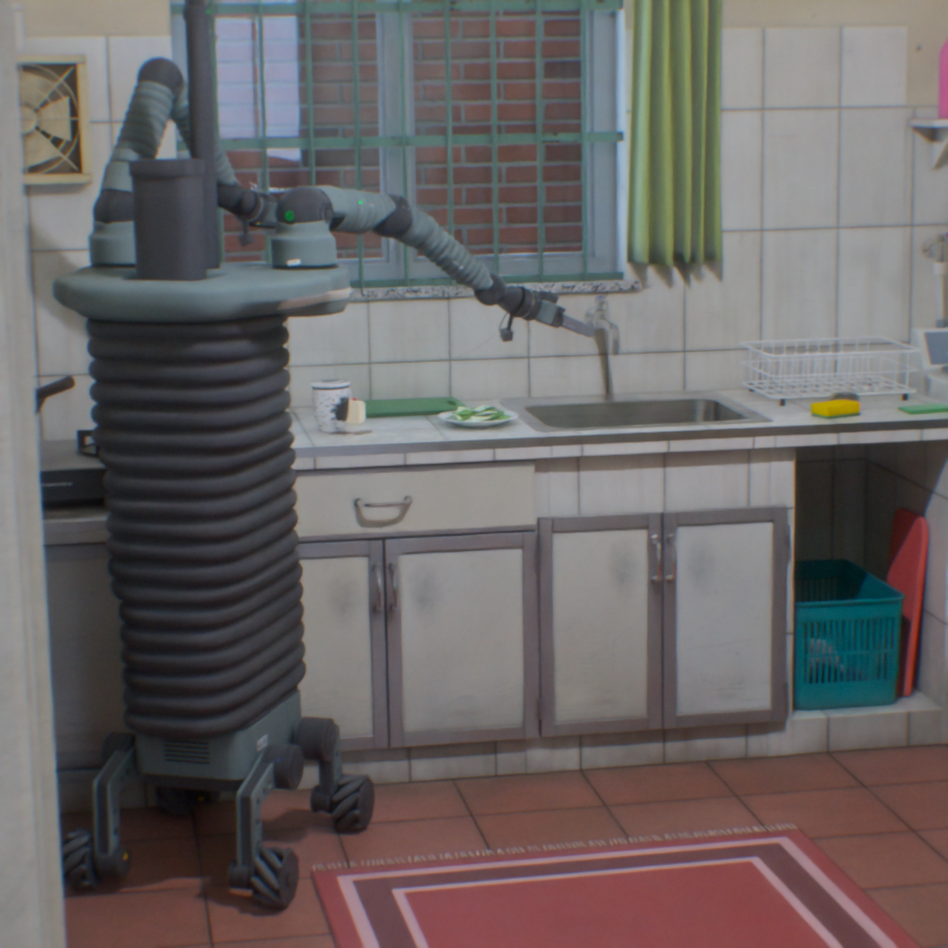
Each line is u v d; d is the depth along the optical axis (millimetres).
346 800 4652
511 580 4951
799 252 5525
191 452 4142
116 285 4088
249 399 4162
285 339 4315
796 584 5593
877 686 5233
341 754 4976
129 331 4120
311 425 5085
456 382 5433
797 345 5570
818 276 5546
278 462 4361
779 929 4116
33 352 5237
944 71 5405
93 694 4834
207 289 4044
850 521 5694
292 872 4273
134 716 4276
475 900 4284
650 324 5492
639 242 5374
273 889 4235
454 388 5435
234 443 4140
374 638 4913
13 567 1697
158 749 4363
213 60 5199
